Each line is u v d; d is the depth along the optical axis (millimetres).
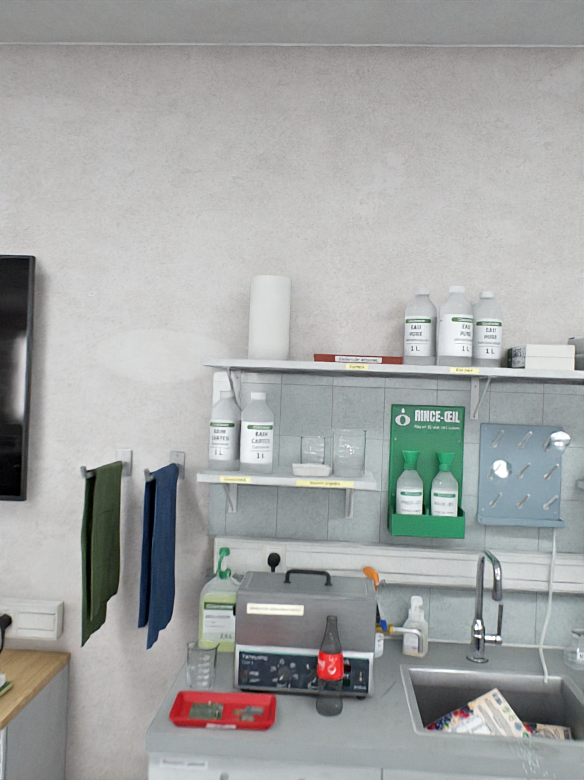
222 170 2077
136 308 2091
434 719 1812
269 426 1861
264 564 2010
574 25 1905
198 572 2072
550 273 2013
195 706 1541
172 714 1465
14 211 2117
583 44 2005
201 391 2076
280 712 1540
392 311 2041
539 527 2003
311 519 2045
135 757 2080
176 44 2088
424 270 2036
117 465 1991
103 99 2102
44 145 2113
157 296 2087
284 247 2063
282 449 2052
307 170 2061
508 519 1955
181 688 1642
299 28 1974
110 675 2087
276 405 2055
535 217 2017
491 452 2005
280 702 1589
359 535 2036
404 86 2044
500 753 1399
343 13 1887
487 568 1969
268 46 2071
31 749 1840
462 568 1973
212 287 2076
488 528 2012
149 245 2090
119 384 2092
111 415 2093
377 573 1891
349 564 1994
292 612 1617
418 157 2040
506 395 2012
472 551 1975
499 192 2024
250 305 1916
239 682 1624
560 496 2000
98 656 2090
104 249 2098
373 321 2045
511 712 1607
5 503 2112
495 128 2027
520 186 2021
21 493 2019
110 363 2094
